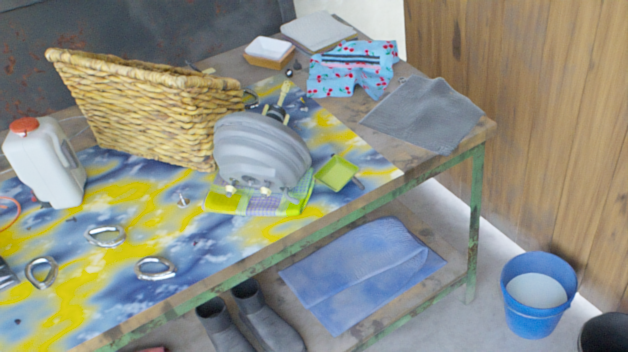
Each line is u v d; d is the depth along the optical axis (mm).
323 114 1603
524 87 1855
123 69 1250
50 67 1655
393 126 1580
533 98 1850
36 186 1278
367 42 1712
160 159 1447
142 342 1837
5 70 1588
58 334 1136
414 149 1524
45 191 1291
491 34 1843
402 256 2070
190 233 1312
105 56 1428
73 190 1315
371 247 2093
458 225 2484
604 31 1519
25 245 1274
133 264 1251
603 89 1620
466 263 2085
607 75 1585
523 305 1932
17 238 1286
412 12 2090
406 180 1493
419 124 1580
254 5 1938
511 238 2372
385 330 1929
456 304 2222
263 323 1807
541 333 2089
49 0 1559
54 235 1295
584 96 1686
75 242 1284
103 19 1670
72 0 1593
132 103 1328
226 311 1744
